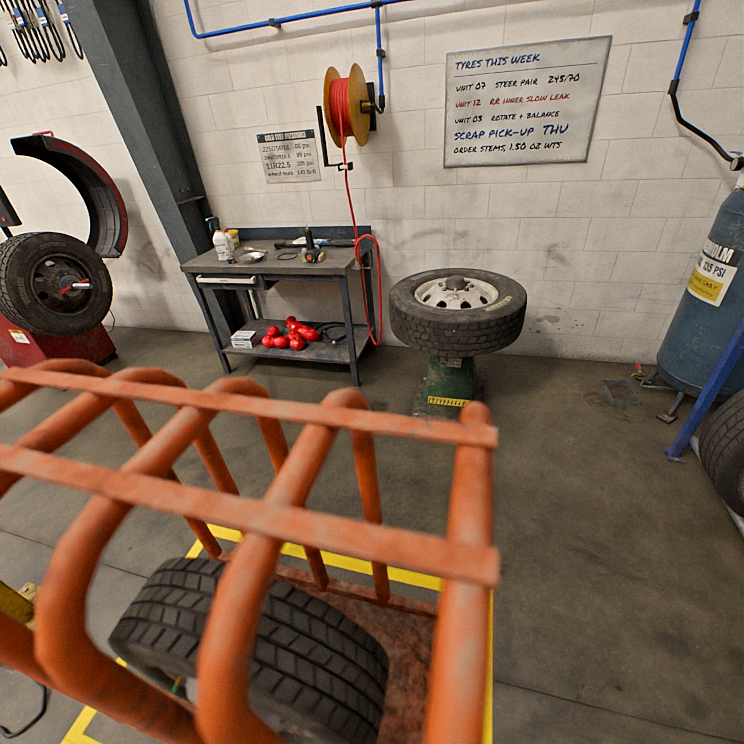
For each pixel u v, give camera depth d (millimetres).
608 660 1209
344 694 753
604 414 2185
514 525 1648
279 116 2261
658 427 2063
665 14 1589
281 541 459
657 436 2008
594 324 2499
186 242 2587
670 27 1608
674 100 1693
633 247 2168
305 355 2588
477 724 321
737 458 1271
